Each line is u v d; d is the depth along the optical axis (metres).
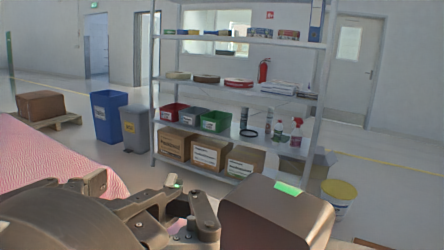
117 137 2.860
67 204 0.073
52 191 0.078
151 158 2.393
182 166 2.218
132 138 2.615
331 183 1.798
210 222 0.117
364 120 4.228
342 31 7.512
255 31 1.636
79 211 0.073
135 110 2.499
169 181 0.185
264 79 4.676
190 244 0.110
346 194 1.648
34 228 0.055
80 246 0.060
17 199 0.068
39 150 0.840
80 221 0.069
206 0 2.002
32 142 0.901
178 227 0.470
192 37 1.842
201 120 2.018
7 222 0.052
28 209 0.062
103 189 0.199
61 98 3.293
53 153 0.830
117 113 2.770
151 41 2.041
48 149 0.857
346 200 1.594
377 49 3.827
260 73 4.662
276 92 1.675
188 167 2.185
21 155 0.783
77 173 0.719
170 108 2.381
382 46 3.637
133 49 6.309
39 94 3.172
